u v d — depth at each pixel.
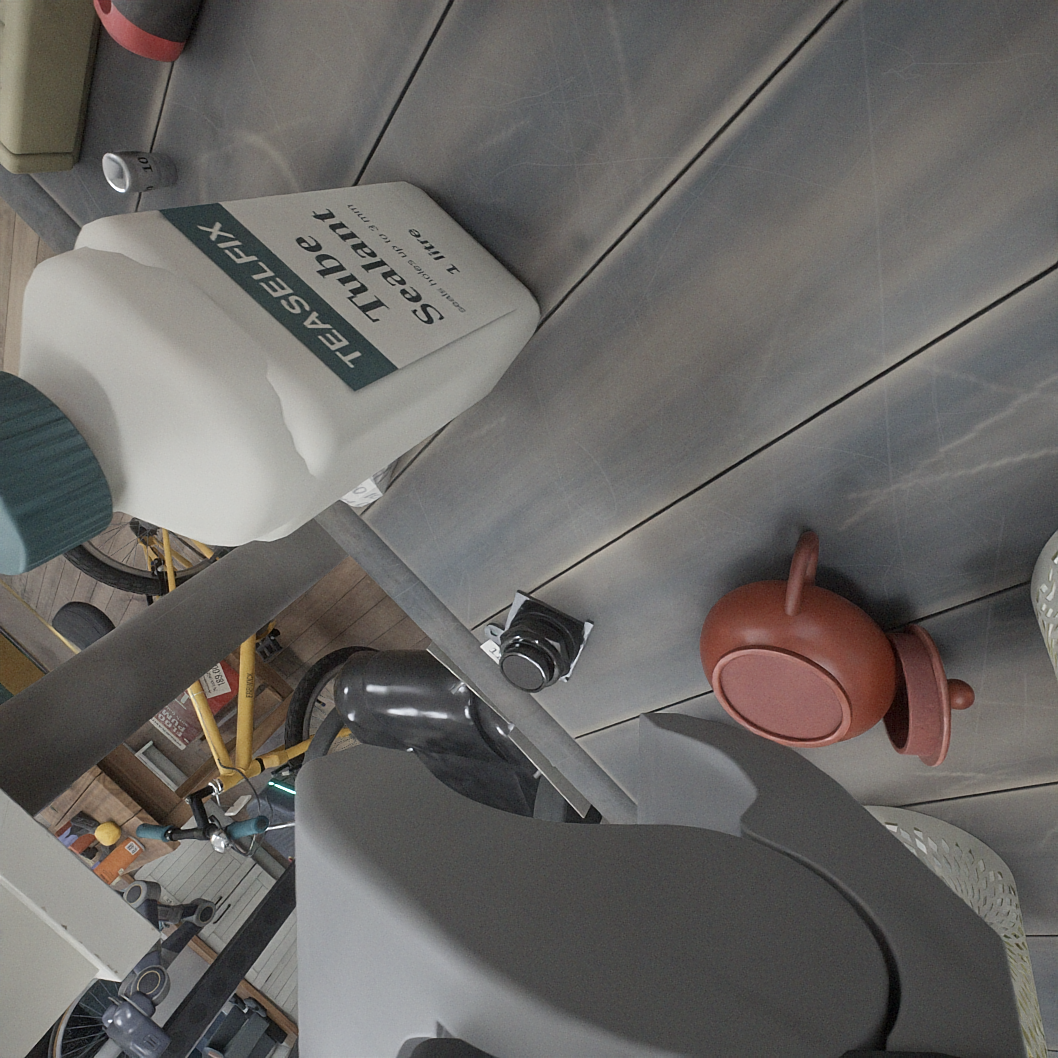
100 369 0.139
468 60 0.227
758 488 0.263
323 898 0.097
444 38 0.226
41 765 0.414
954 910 0.079
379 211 0.221
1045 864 0.296
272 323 0.160
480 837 0.095
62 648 3.426
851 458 0.240
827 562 0.266
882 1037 0.064
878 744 0.303
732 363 0.241
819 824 0.099
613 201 0.230
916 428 0.225
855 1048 0.060
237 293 0.160
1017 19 0.164
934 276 0.200
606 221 0.234
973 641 0.256
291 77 0.259
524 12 0.212
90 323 0.139
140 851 1.826
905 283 0.204
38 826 0.320
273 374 0.152
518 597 0.358
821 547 0.264
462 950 0.072
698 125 0.206
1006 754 0.276
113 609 2.852
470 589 0.376
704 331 0.240
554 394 0.283
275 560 0.583
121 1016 1.931
